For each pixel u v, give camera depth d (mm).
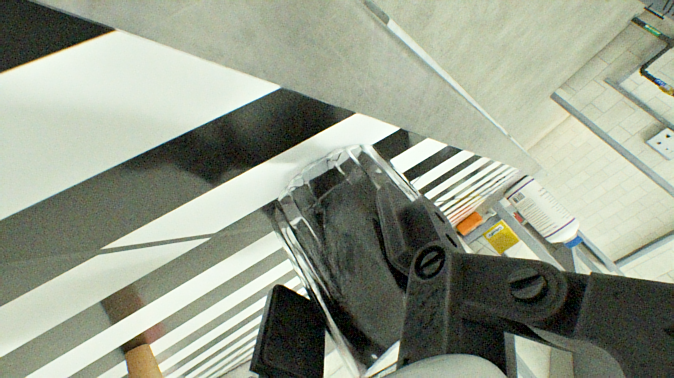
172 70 71
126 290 135
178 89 75
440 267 70
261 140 108
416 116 166
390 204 98
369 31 98
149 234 113
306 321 136
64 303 117
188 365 321
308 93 104
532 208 828
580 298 52
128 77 67
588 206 6155
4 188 70
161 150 87
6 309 102
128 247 112
